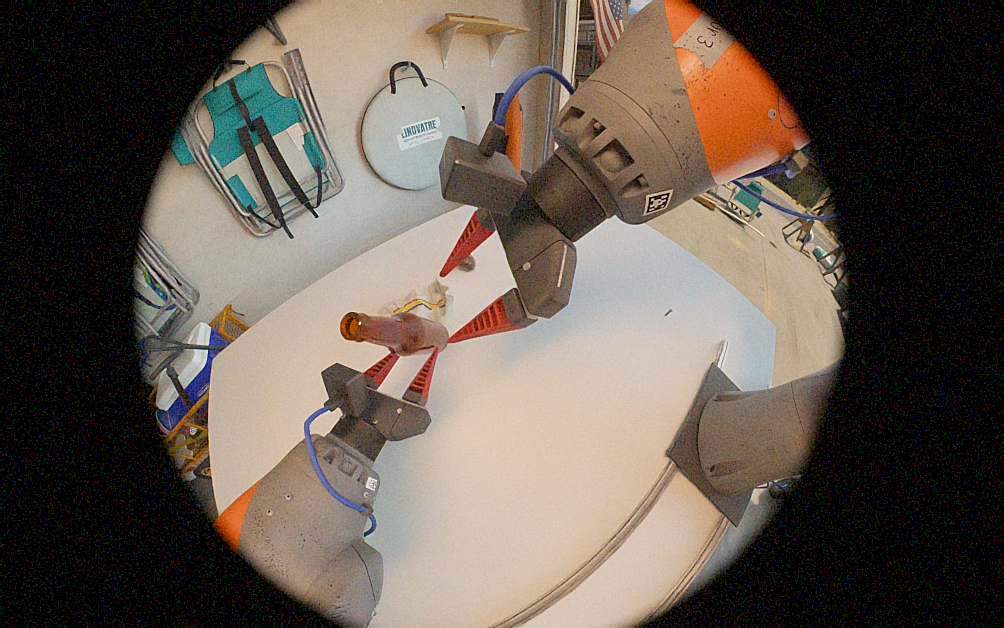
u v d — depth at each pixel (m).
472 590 0.181
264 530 0.056
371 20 0.411
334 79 0.529
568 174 0.109
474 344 0.478
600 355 0.443
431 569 0.205
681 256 0.636
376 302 0.566
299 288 1.038
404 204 1.197
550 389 0.407
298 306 0.573
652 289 0.549
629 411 0.362
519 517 0.267
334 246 1.059
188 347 0.437
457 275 0.613
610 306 0.522
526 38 0.803
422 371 0.274
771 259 1.633
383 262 0.669
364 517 0.123
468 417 0.382
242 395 0.378
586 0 1.218
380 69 0.611
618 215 0.125
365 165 0.899
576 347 0.460
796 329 0.992
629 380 0.402
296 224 0.834
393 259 0.675
